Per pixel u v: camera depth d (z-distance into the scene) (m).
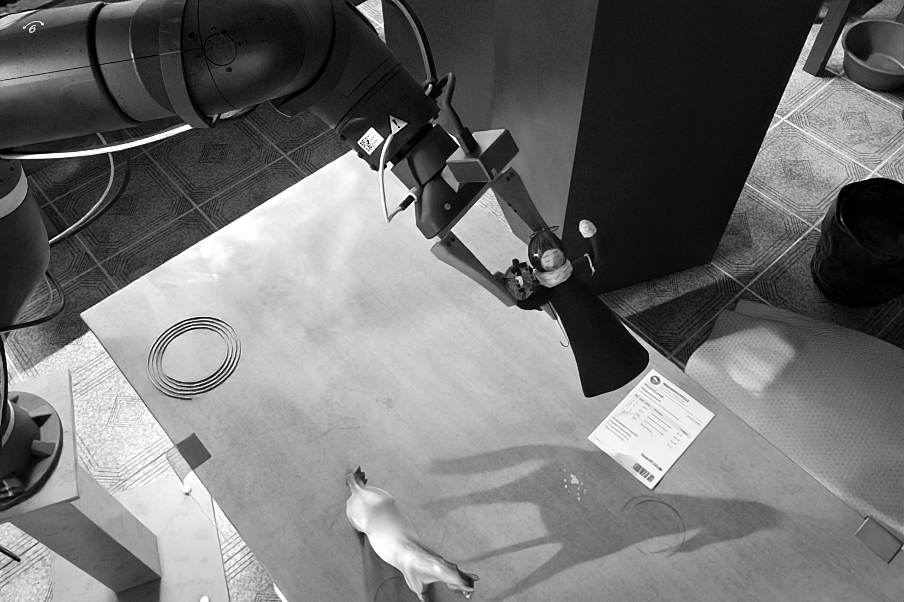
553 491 0.978
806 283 2.136
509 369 1.083
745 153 1.814
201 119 0.537
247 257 1.210
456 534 0.949
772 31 1.514
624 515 0.958
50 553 1.743
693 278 2.155
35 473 1.170
